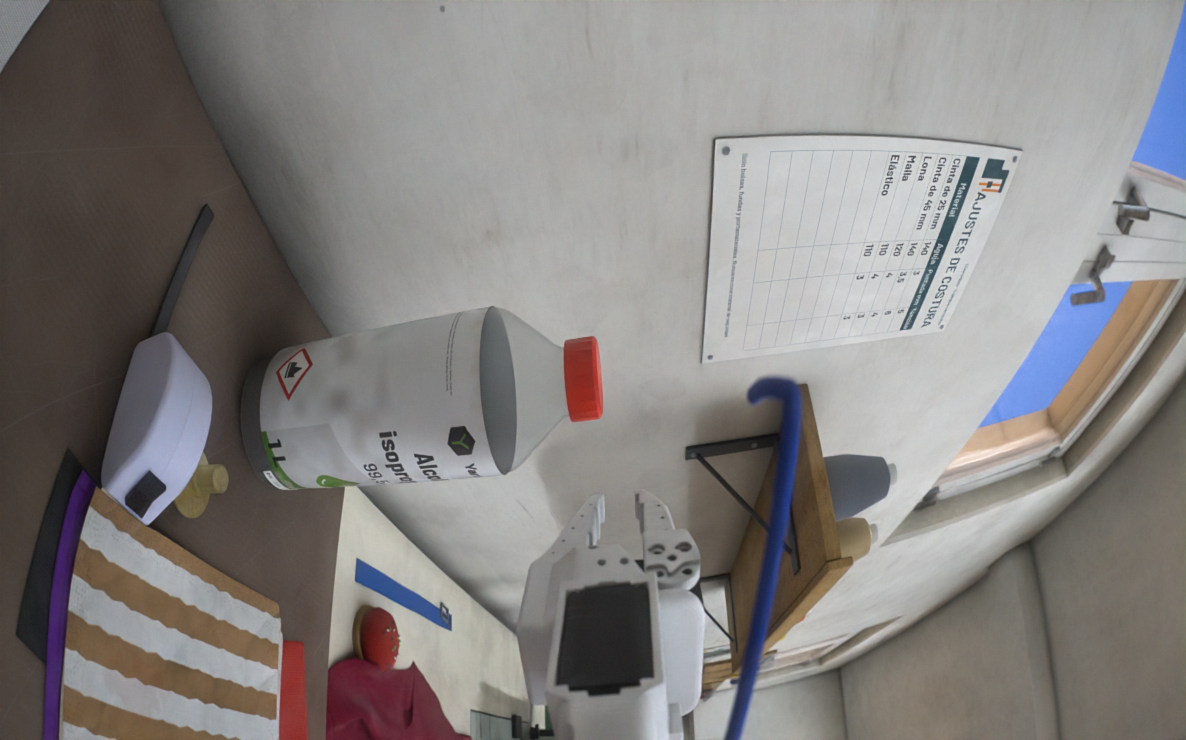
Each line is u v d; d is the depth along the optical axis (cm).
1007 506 107.6
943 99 27.9
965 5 22.4
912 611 219.7
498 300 41.1
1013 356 52.4
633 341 46.1
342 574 53.7
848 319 45.1
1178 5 13.0
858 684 367.4
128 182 15.9
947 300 43.5
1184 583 63.0
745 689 7.0
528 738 118.0
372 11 23.0
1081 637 118.2
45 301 10.4
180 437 16.0
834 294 42.5
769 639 70.6
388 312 40.9
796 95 28.9
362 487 65.1
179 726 15.8
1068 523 135.1
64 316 11.8
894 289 42.2
